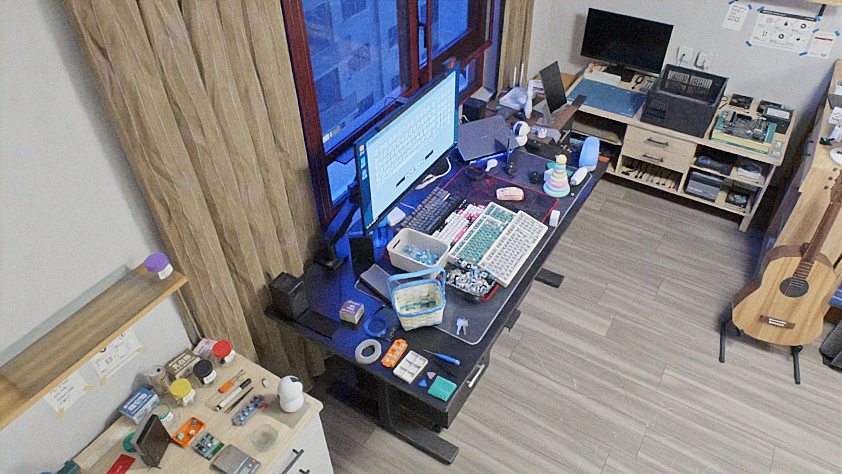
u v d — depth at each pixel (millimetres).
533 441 2628
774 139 3387
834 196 2439
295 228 2325
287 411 1905
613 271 3397
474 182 2801
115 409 1925
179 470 1775
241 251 2034
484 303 2249
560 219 2606
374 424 2694
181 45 1552
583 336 3055
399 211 2611
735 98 3731
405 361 2058
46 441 1736
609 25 3778
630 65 3857
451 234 2496
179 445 1834
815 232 2537
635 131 3586
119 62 1436
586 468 2534
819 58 3407
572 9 4005
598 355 2967
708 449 2594
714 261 3451
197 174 1789
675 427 2673
